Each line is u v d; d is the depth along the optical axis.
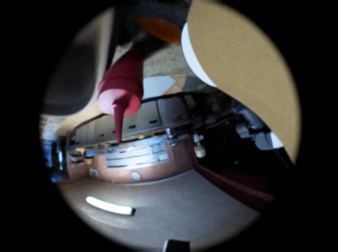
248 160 0.622
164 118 1.227
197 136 1.490
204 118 1.926
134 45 0.063
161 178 1.466
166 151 1.760
